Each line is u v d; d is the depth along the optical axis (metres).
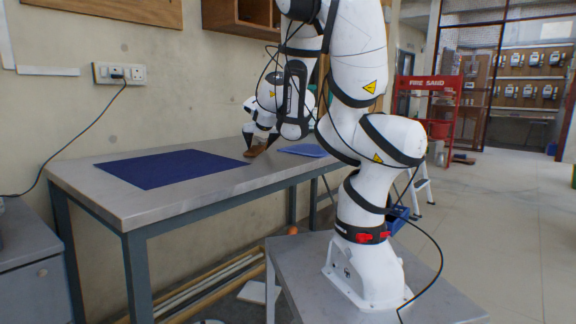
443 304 0.644
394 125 0.600
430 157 4.546
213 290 1.275
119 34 1.070
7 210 0.793
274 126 1.069
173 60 1.236
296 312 0.627
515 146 5.943
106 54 1.049
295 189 1.921
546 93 5.869
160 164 0.959
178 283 1.361
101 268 1.153
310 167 1.029
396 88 4.536
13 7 0.857
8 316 0.590
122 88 1.017
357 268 0.649
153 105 1.203
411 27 8.216
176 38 1.230
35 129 0.936
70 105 0.994
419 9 5.711
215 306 1.225
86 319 1.142
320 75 1.821
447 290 0.689
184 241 1.419
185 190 0.732
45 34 0.918
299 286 0.691
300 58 0.751
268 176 0.871
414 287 0.696
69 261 1.010
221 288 1.272
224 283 1.351
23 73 0.884
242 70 1.518
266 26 1.329
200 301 1.194
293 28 0.711
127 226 0.583
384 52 0.570
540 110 5.994
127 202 0.652
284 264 0.775
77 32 0.977
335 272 0.725
